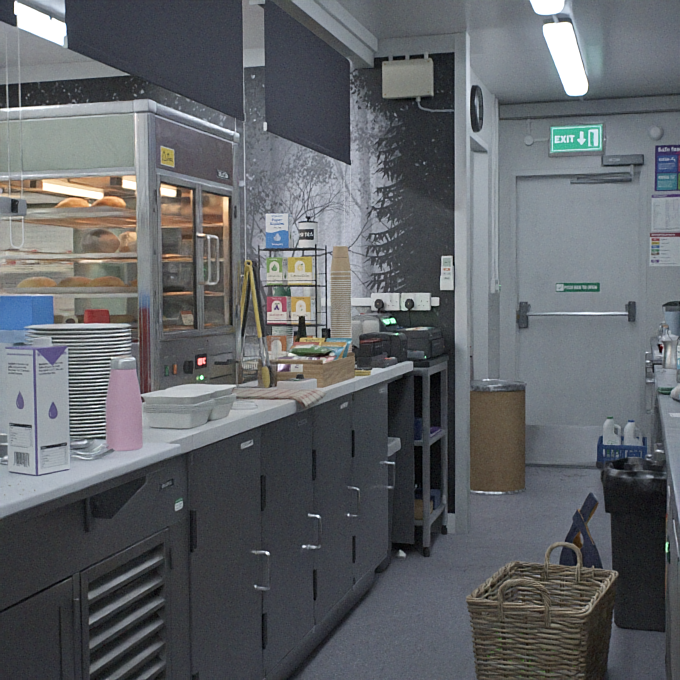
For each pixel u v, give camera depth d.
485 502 5.926
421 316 5.181
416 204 5.158
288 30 4.027
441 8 4.610
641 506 3.649
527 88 6.481
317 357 3.594
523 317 7.090
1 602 1.706
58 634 1.880
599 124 6.792
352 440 3.749
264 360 3.435
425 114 5.122
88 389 2.229
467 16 4.749
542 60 5.683
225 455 2.608
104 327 2.237
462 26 4.930
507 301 7.096
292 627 3.122
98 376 2.232
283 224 4.182
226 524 2.618
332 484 3.515
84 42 2.561
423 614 3.902
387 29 4.977
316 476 3.341
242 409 2.845
